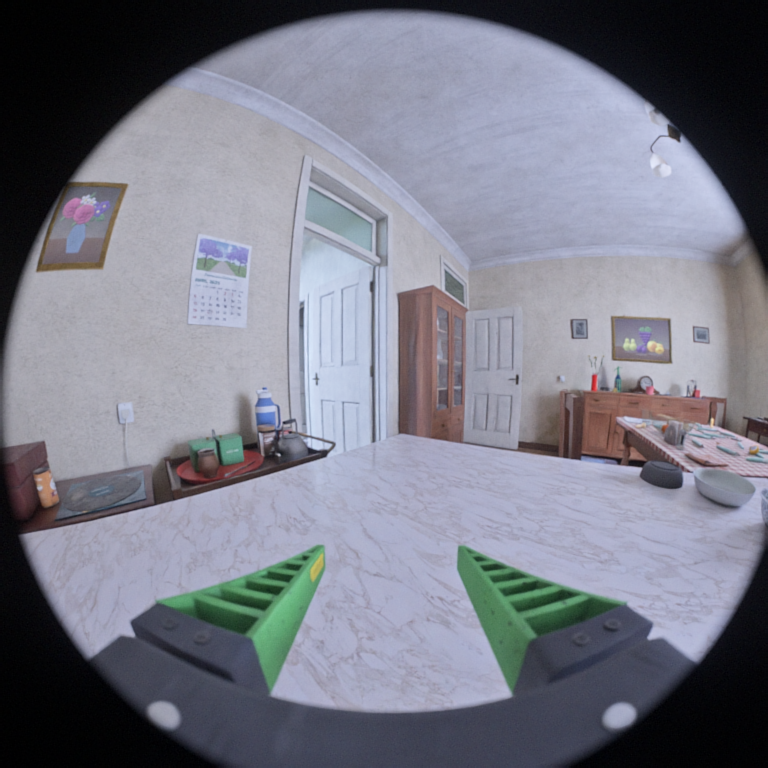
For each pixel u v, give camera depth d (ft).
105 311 1.837
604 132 2.372
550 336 9.779
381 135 4.019
